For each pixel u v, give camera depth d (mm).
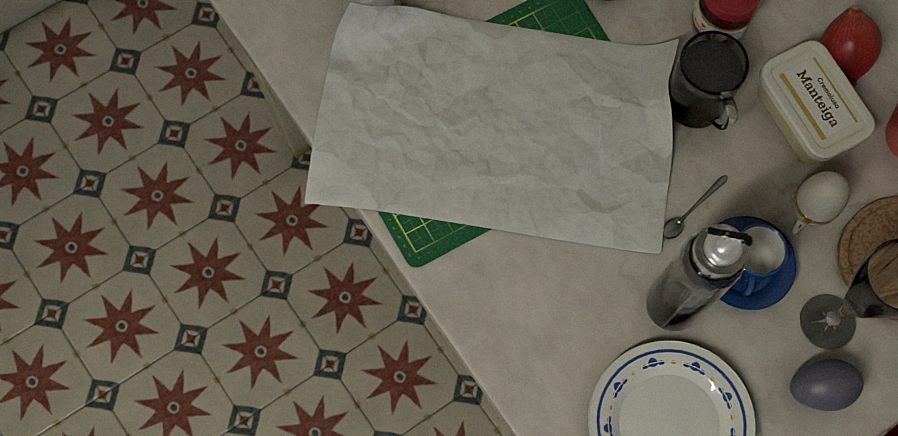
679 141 1097
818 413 1034
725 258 845
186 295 1812
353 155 1072
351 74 1096
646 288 1057
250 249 1837
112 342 1787
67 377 1769
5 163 1854
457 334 1037
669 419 1021
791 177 1093
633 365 1022
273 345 1798
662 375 1031
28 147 1863
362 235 1853
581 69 1108
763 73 1065
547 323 1043
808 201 1013
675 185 1085
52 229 1829
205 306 1809
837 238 1079
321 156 1074
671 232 1070
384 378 1793
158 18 1935
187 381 1776
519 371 1031
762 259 1055
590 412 1006
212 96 1903
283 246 1841
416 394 1789
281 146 1886
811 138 1050
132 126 1882
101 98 1892
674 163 1091
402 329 1815
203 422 1761
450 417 1782
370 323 1815
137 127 1882
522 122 1090
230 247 1836
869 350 1052
